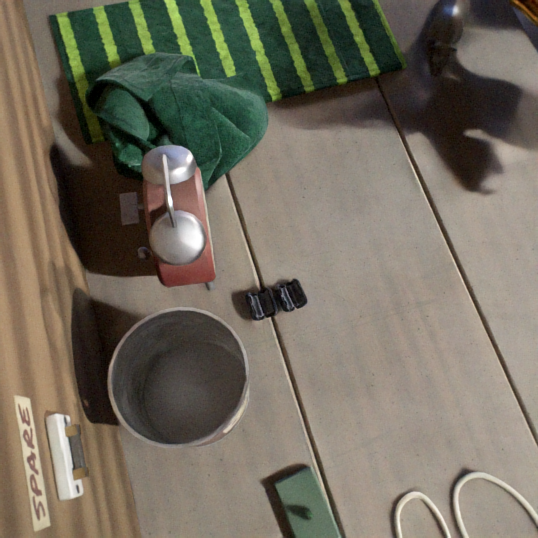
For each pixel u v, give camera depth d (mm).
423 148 623
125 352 419
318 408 524
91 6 662
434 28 627
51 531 290
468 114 640
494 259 583
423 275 573
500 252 586
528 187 613
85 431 399
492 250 586
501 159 623
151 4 663
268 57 647
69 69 627
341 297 561
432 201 603
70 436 329
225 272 563
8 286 327
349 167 610
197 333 499
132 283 554
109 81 563
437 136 629
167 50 643
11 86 474
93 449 407
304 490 489
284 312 552
